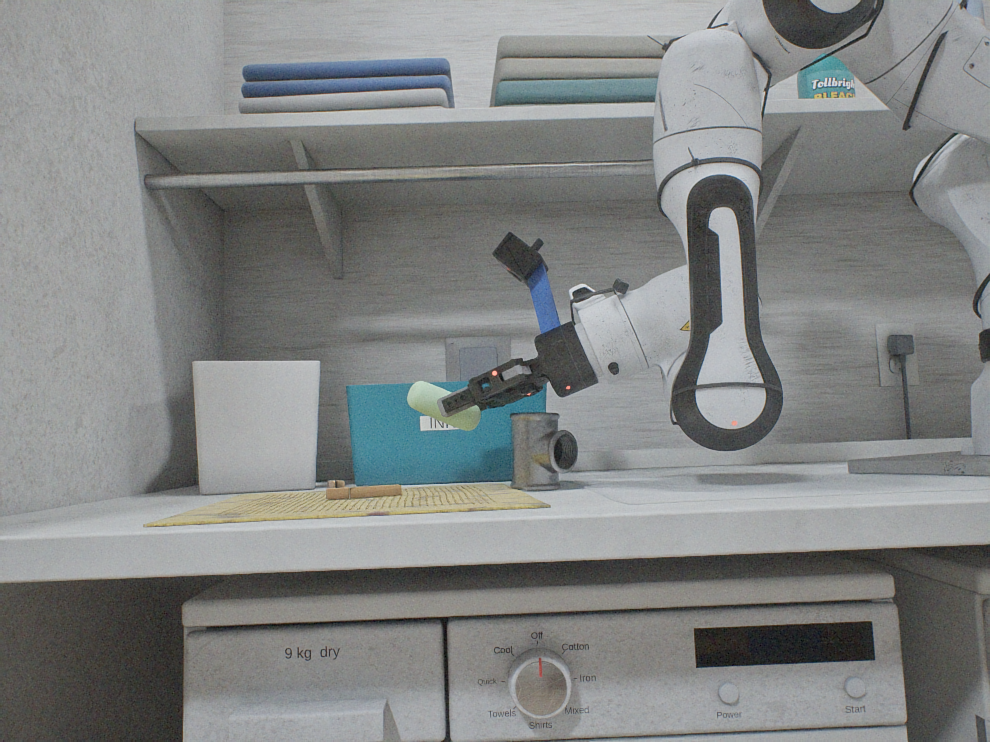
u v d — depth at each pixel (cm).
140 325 95.8
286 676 58.8
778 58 73.0
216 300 124.2
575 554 50.0
